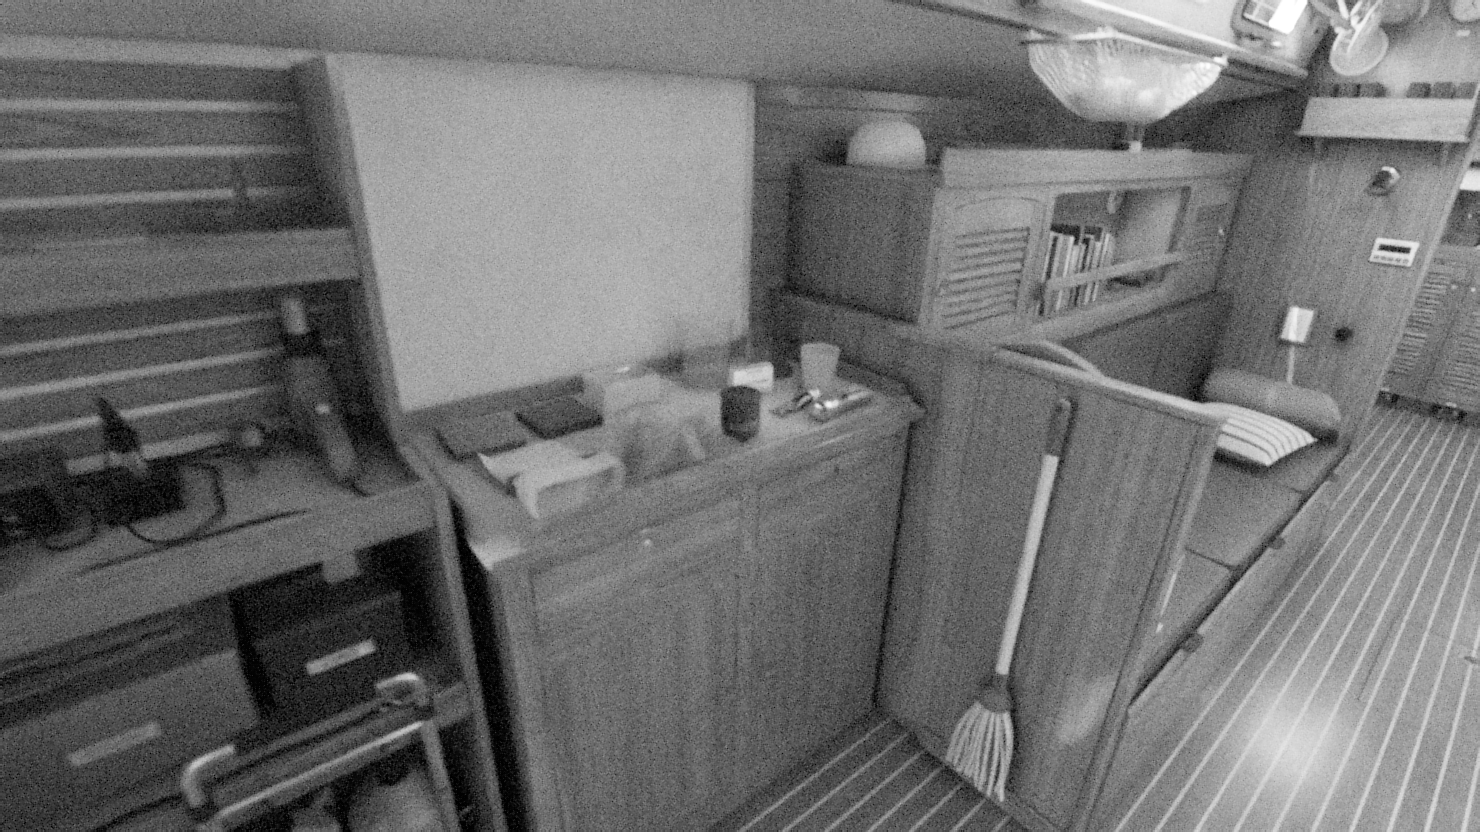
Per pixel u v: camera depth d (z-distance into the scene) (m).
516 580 0.929
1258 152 2.412
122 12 0.766
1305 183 2.329
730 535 1.180
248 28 0.865
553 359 1.387
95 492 0.912
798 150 1.618
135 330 0.950
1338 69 2.182
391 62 1.044
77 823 0.823
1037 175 1.520
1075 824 1.357
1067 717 1.318
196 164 0.930
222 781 0.889
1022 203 1.548
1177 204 2.225
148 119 0.883
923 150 1.553
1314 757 1.625
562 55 1.145
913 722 1.671
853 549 1.445
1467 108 1.899
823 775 1.568
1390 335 2.247
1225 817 1.477
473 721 1.043
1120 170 1.772
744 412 1.189
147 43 0.863
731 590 1.230
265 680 1.055
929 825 1.456
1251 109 2.398
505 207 1.228
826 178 1.542
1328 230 2.311
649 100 1.337
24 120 0.809
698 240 1.520
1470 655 1.958
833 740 1.660
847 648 1.566
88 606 0.681
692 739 1.301
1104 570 1.190
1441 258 3.532
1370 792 1.534
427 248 1.166
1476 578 2.320
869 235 1.485
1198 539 1.748
